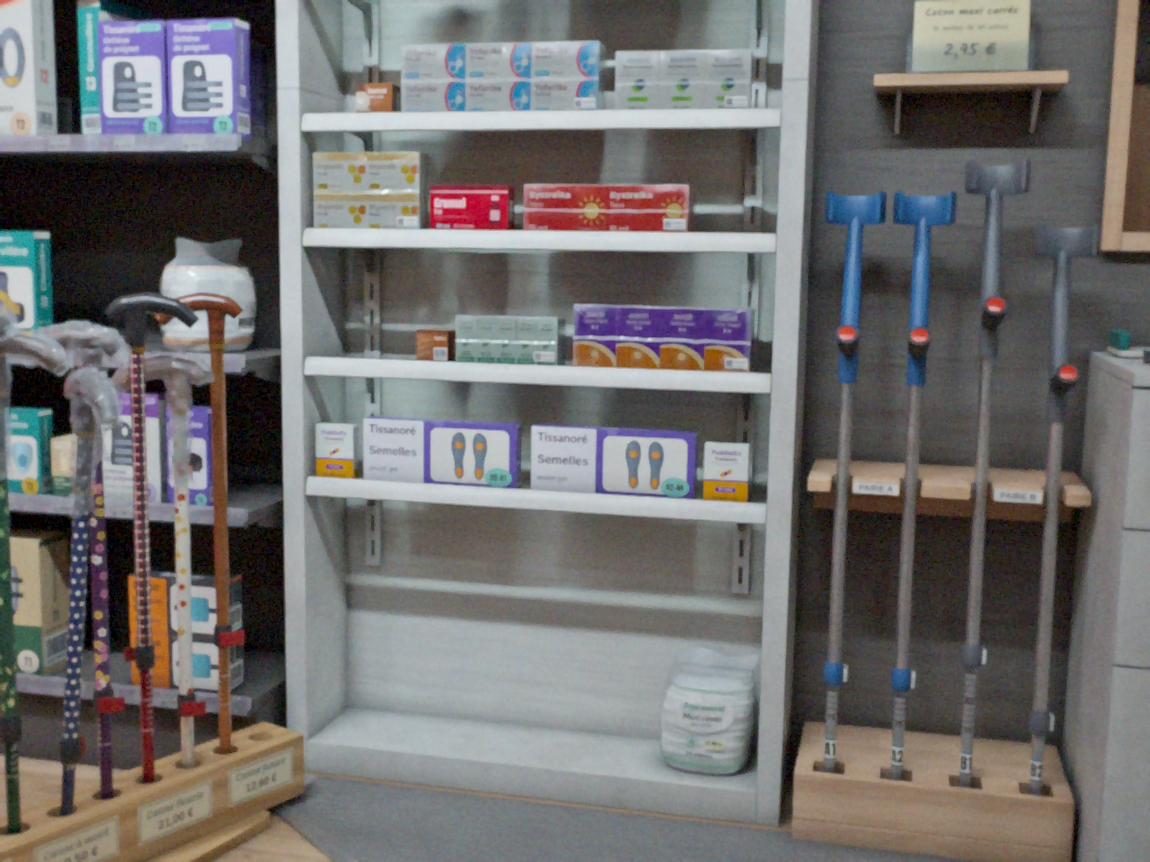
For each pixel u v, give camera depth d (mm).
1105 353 2158
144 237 2574
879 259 2266
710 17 2264
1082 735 2082
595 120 2150
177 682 2370
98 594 1955
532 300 2406
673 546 2400
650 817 2245
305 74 2286
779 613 2175
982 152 2203
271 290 2523
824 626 2371
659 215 2179
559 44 2181
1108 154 2135
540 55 2190
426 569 2526
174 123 2233
